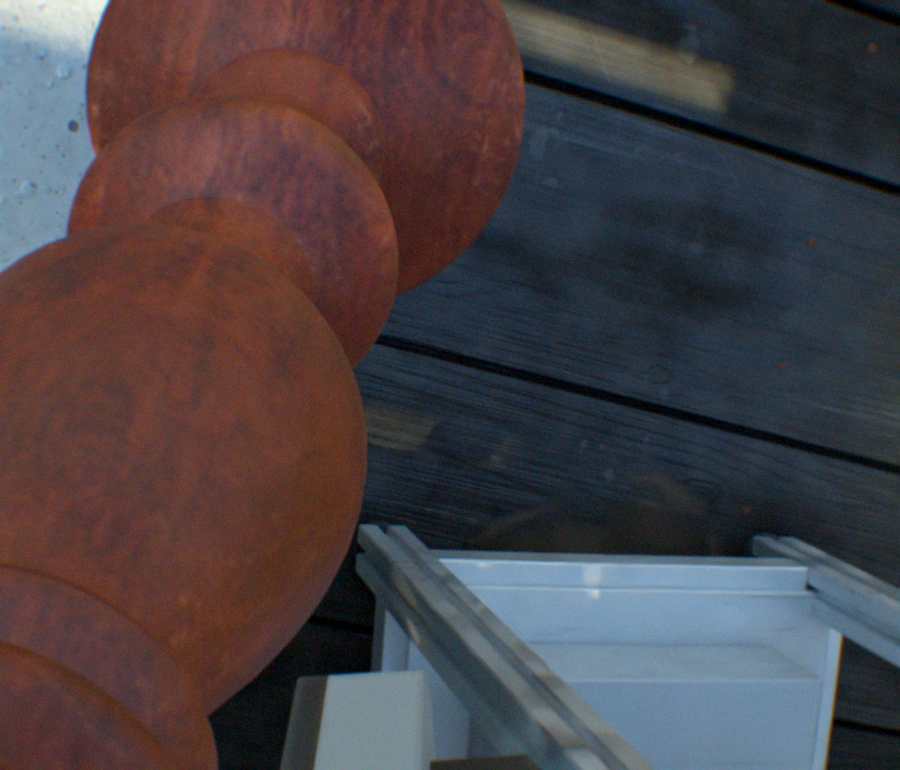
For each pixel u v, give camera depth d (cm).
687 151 145.5
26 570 13.3
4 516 14.6
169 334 16.2
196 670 15.0
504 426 145.0
